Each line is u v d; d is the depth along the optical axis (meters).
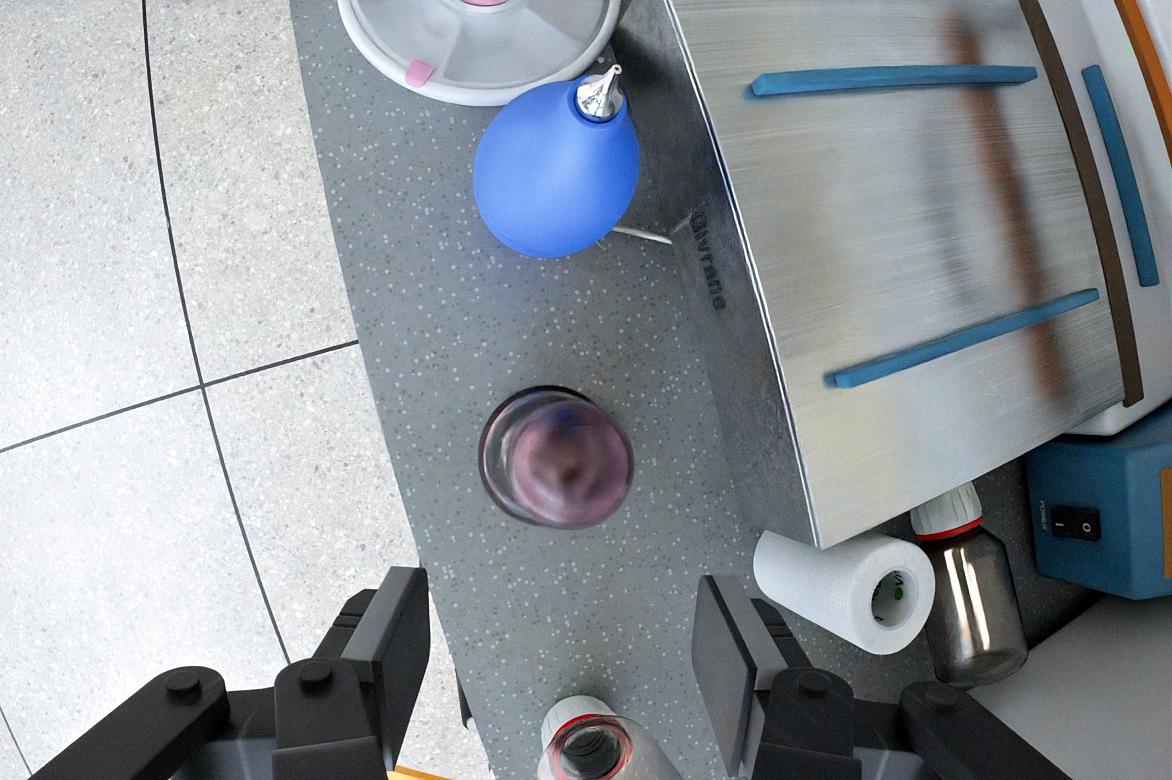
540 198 0.191
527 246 0.221
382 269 0.253
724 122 0.210
